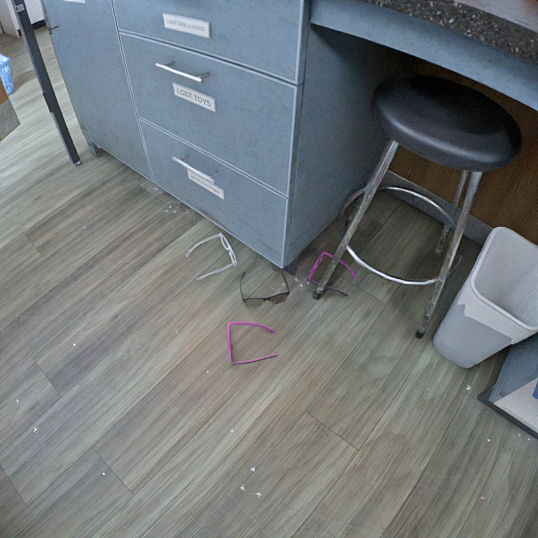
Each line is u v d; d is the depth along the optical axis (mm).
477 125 649
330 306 1149
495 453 852
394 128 669
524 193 1072
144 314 1116
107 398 946
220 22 645
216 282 1197
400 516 768
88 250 1267
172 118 979
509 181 1087
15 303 1118
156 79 907
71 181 1505
